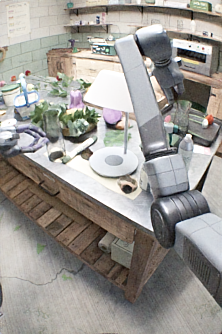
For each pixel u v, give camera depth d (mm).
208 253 272
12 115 1287
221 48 2142
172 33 2446
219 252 260
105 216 813
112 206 720
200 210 390
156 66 549
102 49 2665
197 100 2771
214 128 1126
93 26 3118
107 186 790
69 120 980
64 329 1088
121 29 2869
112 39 2666
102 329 1098
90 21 3086
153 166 439
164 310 1182
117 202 733
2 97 1485
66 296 1278
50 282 1355
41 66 3366
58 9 2973
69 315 1170
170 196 426
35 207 1604
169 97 642
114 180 814
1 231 1671
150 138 453
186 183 432
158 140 447
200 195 410
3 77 2891
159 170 429
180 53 2191
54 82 1652
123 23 2784
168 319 1126
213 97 2061
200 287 1282
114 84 626
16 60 2925
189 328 1052
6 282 1318
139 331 1078
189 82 2701
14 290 1277
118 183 761
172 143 860
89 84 1522
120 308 1215
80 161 903
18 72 3068
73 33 3442
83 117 1016
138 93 462
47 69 3498
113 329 1097
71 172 852
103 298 1274
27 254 1521
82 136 1054
